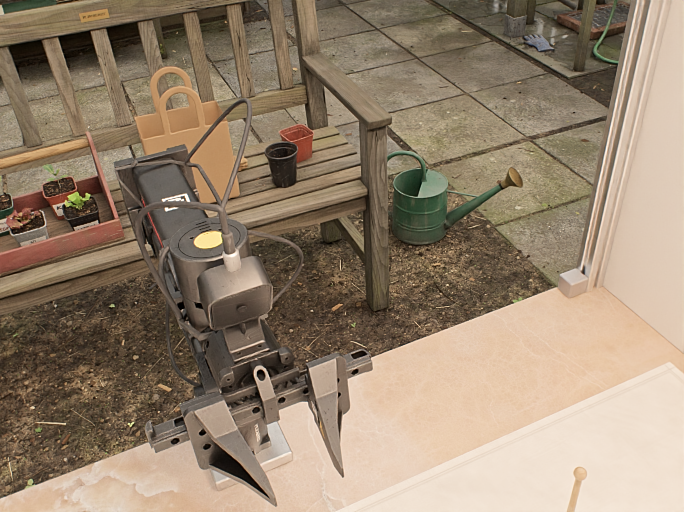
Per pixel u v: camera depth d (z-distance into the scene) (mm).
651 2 725
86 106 3300
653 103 801
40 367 1959
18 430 1782
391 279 2188
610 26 3640
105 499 756
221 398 469
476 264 2222
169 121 1736
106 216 1740
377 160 1748
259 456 770
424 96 3197
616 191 886
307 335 2008
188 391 1863
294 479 764
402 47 3691
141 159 789
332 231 2320
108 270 1641
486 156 2744
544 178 2595
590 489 734
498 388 850
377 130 1696
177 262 519
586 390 841
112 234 1649
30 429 1786
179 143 1643
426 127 2958
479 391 848
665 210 834
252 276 468
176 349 1990
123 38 3987
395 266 2237
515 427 803
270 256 2311
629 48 773
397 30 3875
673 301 867
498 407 827
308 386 506
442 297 2107
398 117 3044
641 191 861
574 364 875
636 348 891
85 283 1635
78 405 1844
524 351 897
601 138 2810
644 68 783
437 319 2033
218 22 4132
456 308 2065
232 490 757
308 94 2051
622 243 922
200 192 1741
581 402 826
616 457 764
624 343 899
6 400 1869
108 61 1803
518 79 3291
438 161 2734
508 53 3541
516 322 939
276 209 1739
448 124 2970
